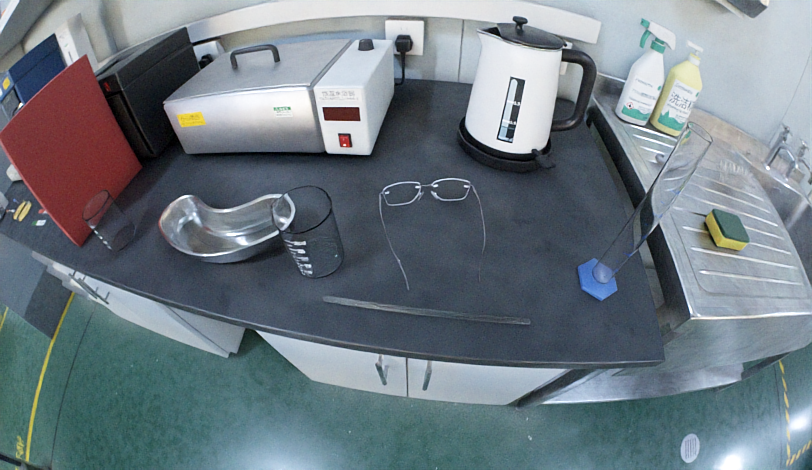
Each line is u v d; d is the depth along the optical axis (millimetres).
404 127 593
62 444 696
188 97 442
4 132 177
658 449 855
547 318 357
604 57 587
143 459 810
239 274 395
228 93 437
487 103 459
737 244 360
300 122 474
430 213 457
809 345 894
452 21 603
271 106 452
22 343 960
